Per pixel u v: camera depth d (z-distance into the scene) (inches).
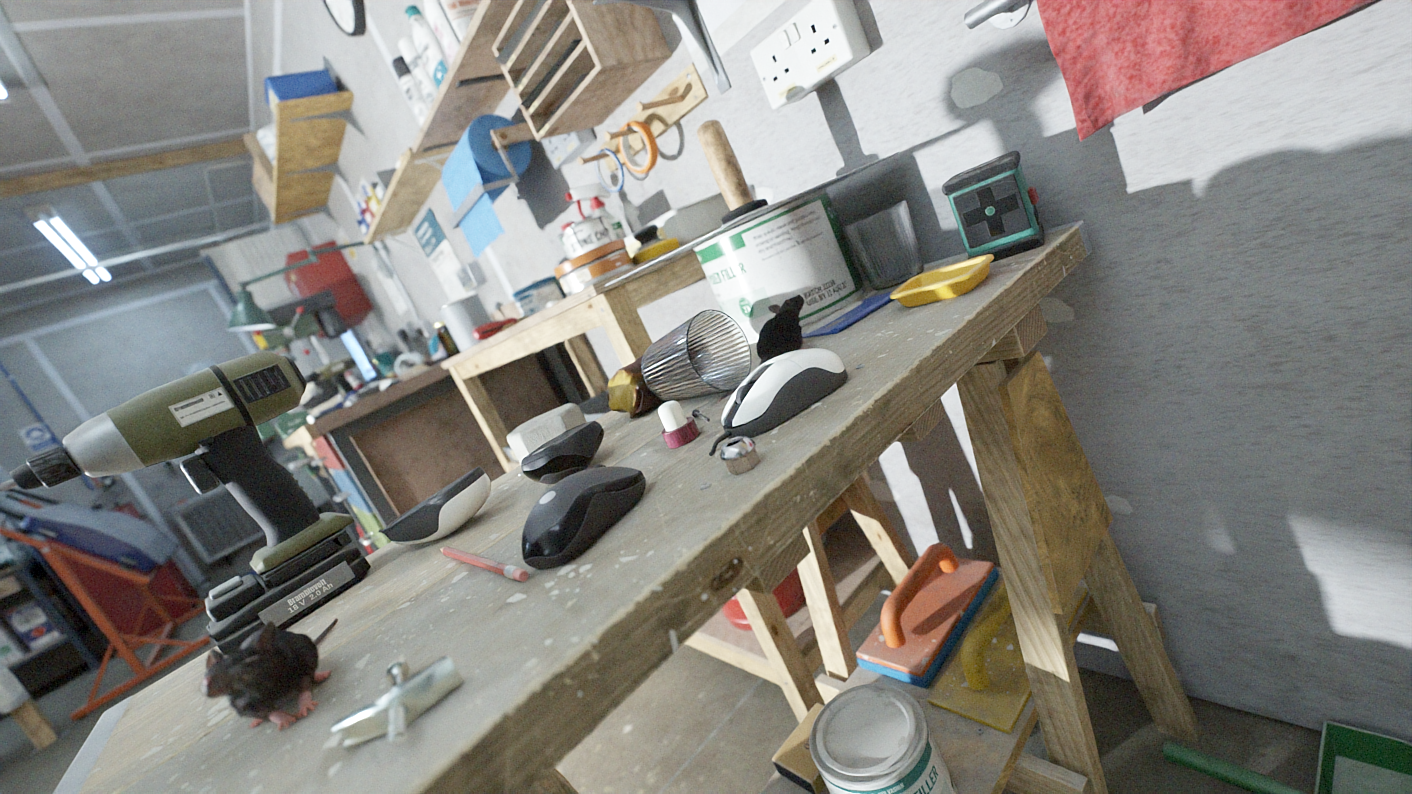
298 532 20.07
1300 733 30.47
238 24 108.06
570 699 10.22
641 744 49.34
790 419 17.16
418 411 66.70
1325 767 27.49
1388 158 19.76
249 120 139.69
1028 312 22.51
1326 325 22.68
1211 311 24.95
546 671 10.14
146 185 147.87
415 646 13.42
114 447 17.35
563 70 41.93
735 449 14.64
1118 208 25.57
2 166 117.84
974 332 19.26
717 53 36.26
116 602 170.01
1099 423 30.37
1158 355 27.08
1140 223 25.26
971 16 23.93
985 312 19.81
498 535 18.70
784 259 29.22
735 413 17.40
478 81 53.82
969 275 21.39
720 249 30.10
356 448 61.41
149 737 15.26
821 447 14.52
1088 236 25.66
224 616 18.24
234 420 19.17
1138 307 26.76
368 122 89.28
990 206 24.27
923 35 27.80
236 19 106.66
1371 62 19.10
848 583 46.53
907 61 28.83
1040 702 25.44
